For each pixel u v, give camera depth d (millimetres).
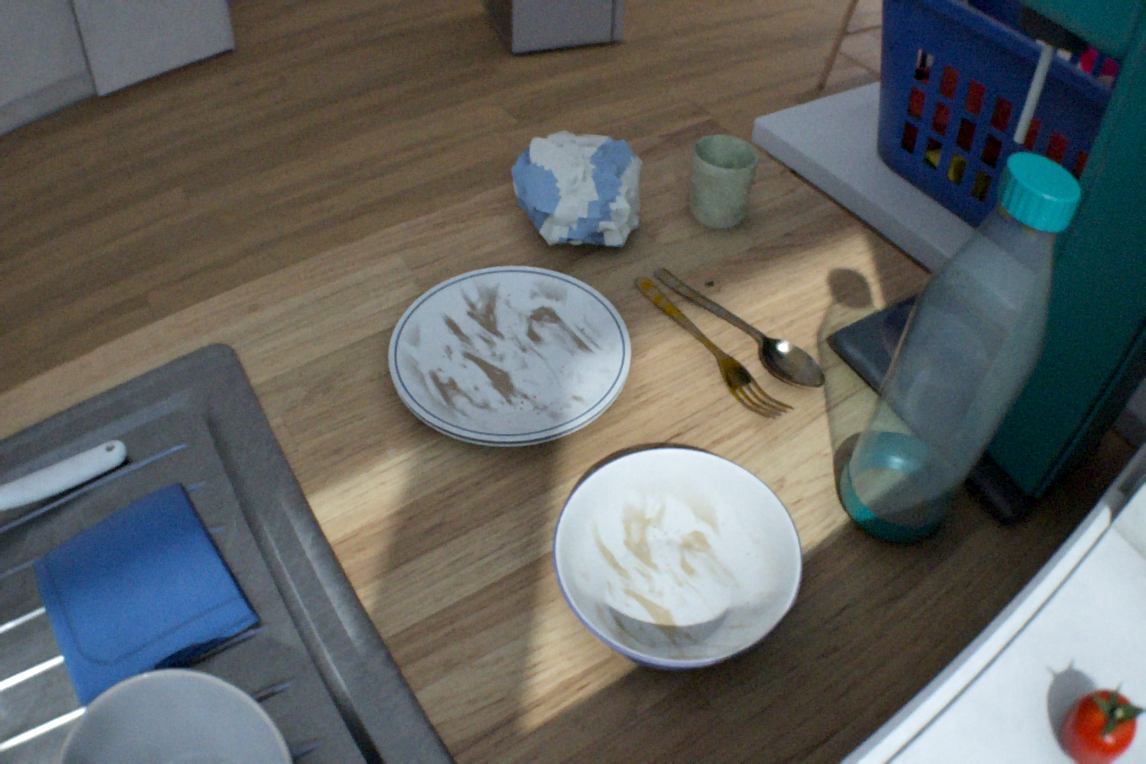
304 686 465
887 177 862
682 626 491
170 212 2301
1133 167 374
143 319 1973
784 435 606
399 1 3427
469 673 474
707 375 648
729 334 681
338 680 464
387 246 755
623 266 739
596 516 515
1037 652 272
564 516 483
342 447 591
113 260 2144
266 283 718
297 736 442
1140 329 408
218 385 628
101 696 385
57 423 592
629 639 480
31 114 2766
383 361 653
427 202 2322
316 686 466
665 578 515
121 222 2272
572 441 600
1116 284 413
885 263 754
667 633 488
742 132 2637
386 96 2777
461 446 595
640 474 523
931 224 803
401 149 2524
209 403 614
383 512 553
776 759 434
